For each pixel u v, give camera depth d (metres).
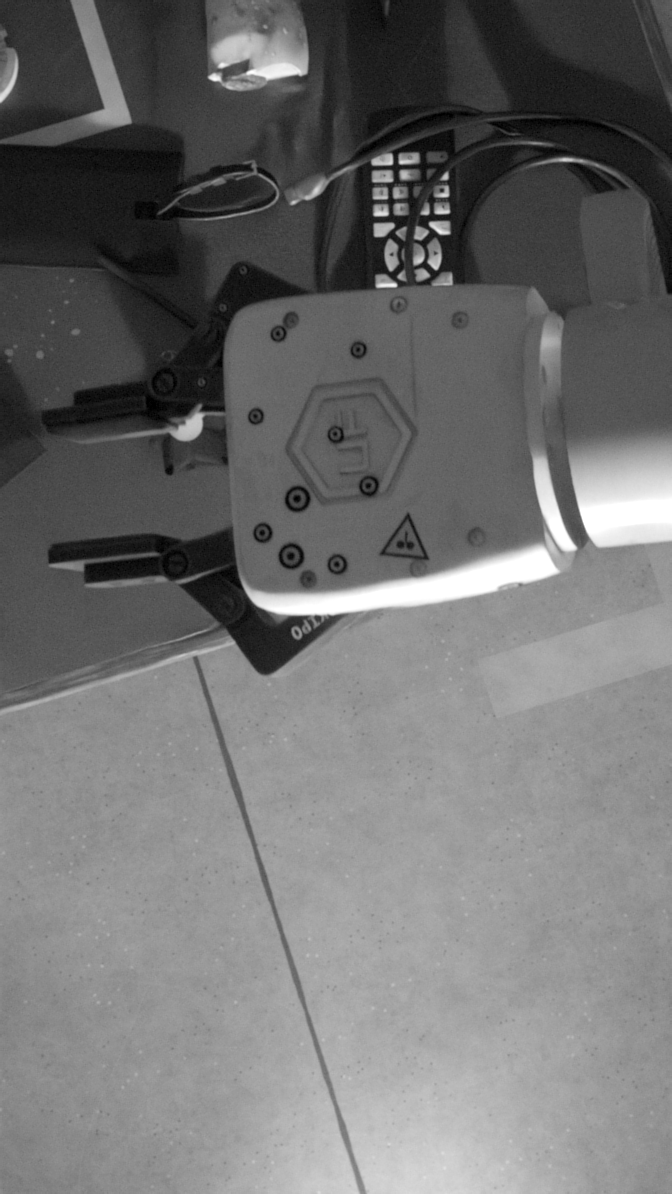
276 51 0.966
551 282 0.990
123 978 1.699
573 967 1.701
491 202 0.993
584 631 1.725
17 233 0.983
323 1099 1.691
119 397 0.591
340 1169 1.686
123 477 0.981
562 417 0.549
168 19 1.001
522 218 0.993
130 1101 1.691
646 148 0.996
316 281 0.990
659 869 1.709
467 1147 1.688
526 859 1.709
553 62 0.999
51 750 1.716
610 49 1.000
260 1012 1.697
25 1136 1.688
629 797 1.714
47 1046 1.694
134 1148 1.687
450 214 0.971
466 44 1.000
